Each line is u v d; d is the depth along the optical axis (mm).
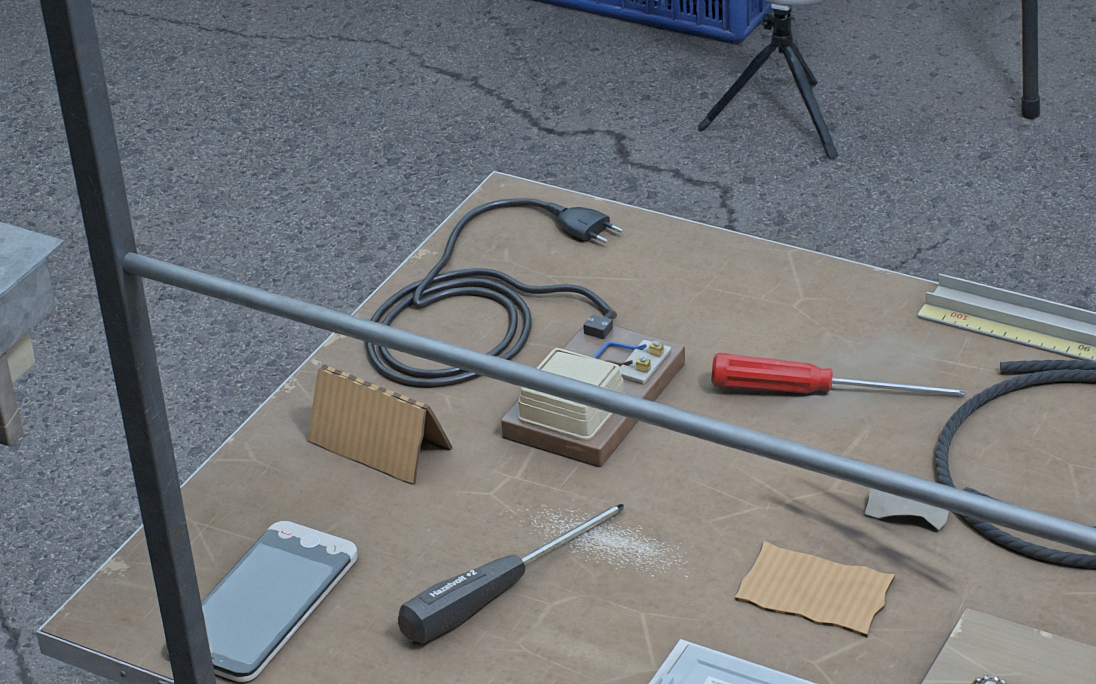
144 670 1714
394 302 2037
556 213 2117
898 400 1903
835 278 2034
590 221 2095
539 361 1967
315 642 1726
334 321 1390
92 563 2943
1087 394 1896
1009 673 1640
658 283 2042
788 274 2042
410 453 1850
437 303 2037
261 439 1908
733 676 1659
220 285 1422
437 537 1807
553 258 2079
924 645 1690
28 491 3056
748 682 1654
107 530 2990
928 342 1959
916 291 2013
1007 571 1744
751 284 2034
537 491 1841
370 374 1966
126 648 1732
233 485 1866
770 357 1955
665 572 1763
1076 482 1815
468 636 1722
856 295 2014
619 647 1705
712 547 1781
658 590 1749
